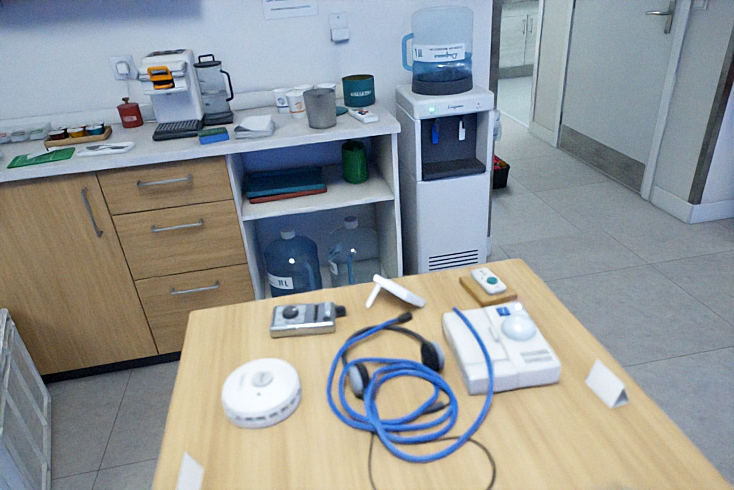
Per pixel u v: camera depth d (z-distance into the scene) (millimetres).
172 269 1841
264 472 621
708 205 2751
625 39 3074
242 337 856
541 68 4084
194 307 1930
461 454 623
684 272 2389
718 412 1676
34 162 1612
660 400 1736
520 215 3033
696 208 2746
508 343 734
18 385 1656
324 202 1881
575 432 639
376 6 2005
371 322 866
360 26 2029
